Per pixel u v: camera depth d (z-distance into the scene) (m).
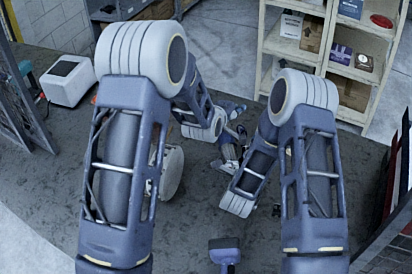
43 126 0.971
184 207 0.925
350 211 0.876
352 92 2.239
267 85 2.558
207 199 0.940
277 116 0.506
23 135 1.026
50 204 0.938
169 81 0.374
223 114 0.739
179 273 0.787
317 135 0.460
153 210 0.393
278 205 0.880
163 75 0.355
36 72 1.458
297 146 0.440
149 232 0.385
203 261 0.809
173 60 0.369
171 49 0.360
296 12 2.210
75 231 0.874
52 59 1.525
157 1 3.204
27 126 1.163
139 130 0.348
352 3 1.693
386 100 2.577
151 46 0.342
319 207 0.401
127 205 0.360
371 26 1.704
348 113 2.312
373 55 2.101
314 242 0.366
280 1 1.901
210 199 0.940
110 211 0.355
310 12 1.834
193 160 1.040
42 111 1.246
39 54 1.581
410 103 2.544
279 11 3.731
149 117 0.354
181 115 0.653
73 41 2.772
